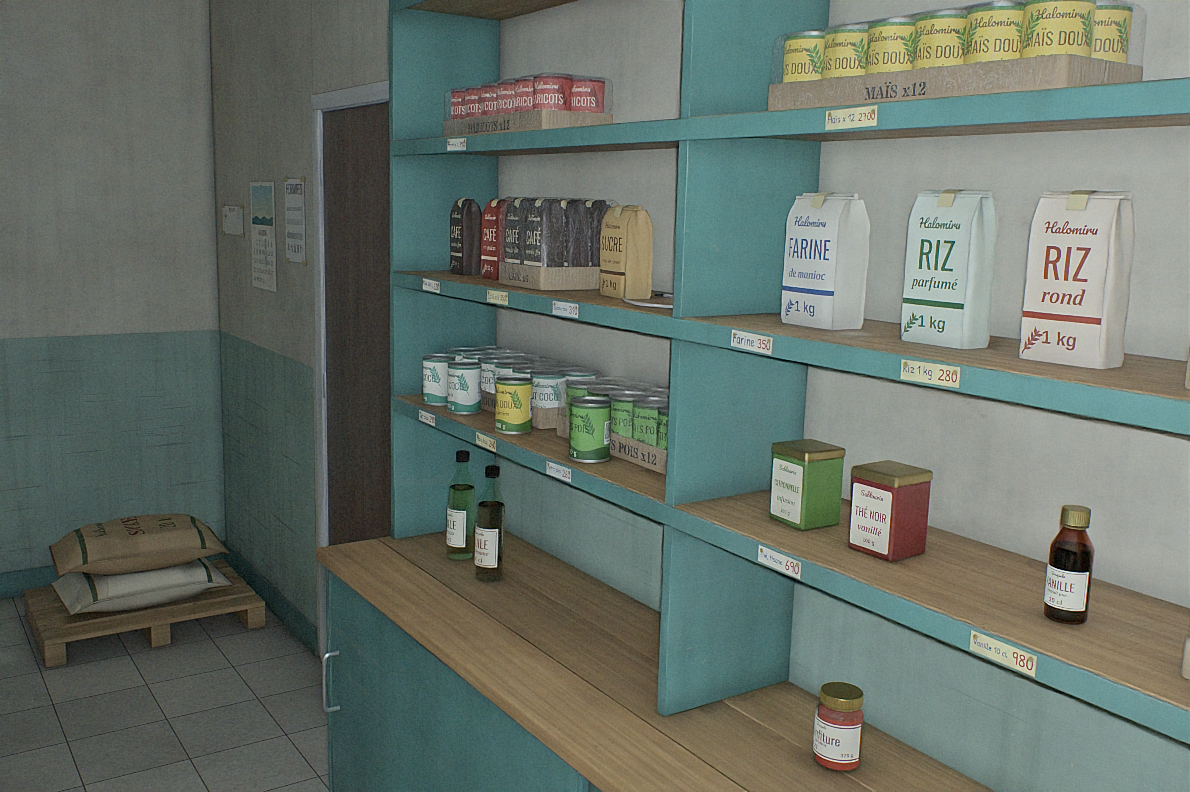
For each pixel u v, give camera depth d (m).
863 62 1.459
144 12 4.550
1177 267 1.314
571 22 2.368
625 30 2.207
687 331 1.652
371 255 3.418
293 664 4.015
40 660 3.993
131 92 4.570
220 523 5.059
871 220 1.706
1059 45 1.211
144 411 4.794
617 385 2.194
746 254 1.726
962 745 1.629
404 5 2.399
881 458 1.723
